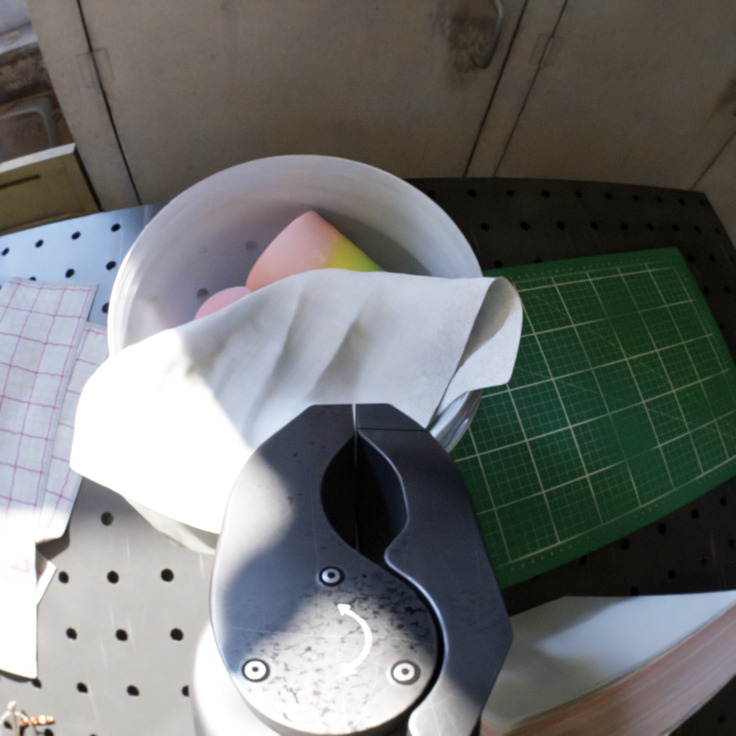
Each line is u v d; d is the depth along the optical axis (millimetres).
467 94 601
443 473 131
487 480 422
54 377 412
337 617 91
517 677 212
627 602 278
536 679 199
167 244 279
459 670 80
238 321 263
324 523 114
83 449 213
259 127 598
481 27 496
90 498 376
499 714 166
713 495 438
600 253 548
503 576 388
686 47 513
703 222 610
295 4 437
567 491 424
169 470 204
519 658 245
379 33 493
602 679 164
